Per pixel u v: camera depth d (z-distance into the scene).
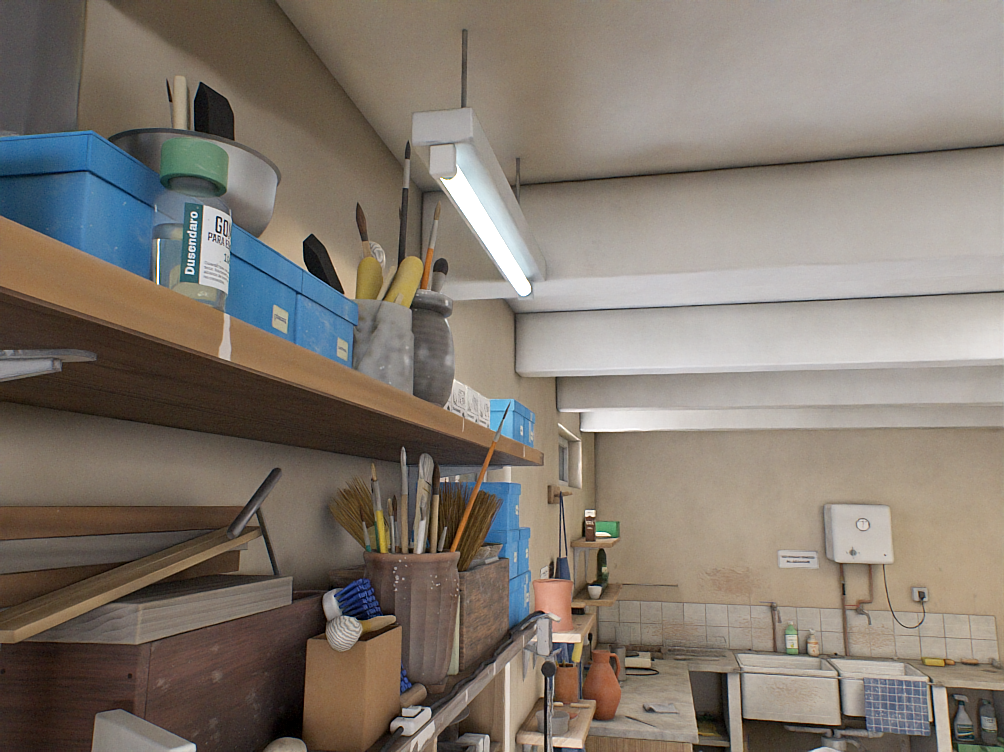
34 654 0.564
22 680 0.563
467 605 1.045
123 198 0.426
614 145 1.471
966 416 4.438
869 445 5.520
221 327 0.424
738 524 5.613
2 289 0.289
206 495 0.871
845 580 5.424
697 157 1.520
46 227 0.400
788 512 5.559
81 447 0.689
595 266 1.588
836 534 5.203
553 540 3.588
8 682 0.565
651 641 5.605
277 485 1.030
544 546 3.313
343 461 1.244
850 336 2.521
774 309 2.580
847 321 2.530
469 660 1.050
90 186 0.402
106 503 0.718
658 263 1.564
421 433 0.859
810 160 1.534
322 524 1.163
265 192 0.578
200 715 0.618
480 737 1.265
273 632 0.733
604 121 1.380
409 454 1.233
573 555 4.349
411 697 0.814
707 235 1.552
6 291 0.291
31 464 0.636
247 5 0.989
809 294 2.497
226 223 0.435
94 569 0.612
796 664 5.261
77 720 0.550
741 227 1.541
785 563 5.510
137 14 0.780
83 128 0.702
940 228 1.469
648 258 1.569
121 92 0.753
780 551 5.528
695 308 2.632
